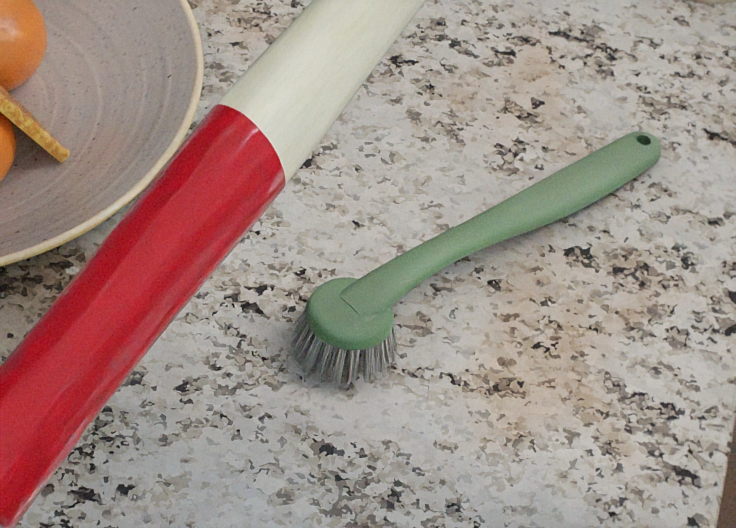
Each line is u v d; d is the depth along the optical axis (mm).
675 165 877
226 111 432
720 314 818
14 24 846
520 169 870
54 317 414
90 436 764
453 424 774
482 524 743
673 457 767
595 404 783
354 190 858
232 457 760
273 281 821
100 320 413
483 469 760
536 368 795
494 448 767
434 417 776
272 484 752
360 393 783
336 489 752
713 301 822
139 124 847
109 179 820
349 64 445
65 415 411
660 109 901
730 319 816
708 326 813
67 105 876
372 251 834
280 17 933
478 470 760
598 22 941
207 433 768
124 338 418
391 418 775
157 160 809
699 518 747
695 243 845
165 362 790
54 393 408
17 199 833
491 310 815
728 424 778
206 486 751
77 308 413
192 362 791
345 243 837
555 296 821
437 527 742
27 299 810
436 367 793
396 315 811
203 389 782
